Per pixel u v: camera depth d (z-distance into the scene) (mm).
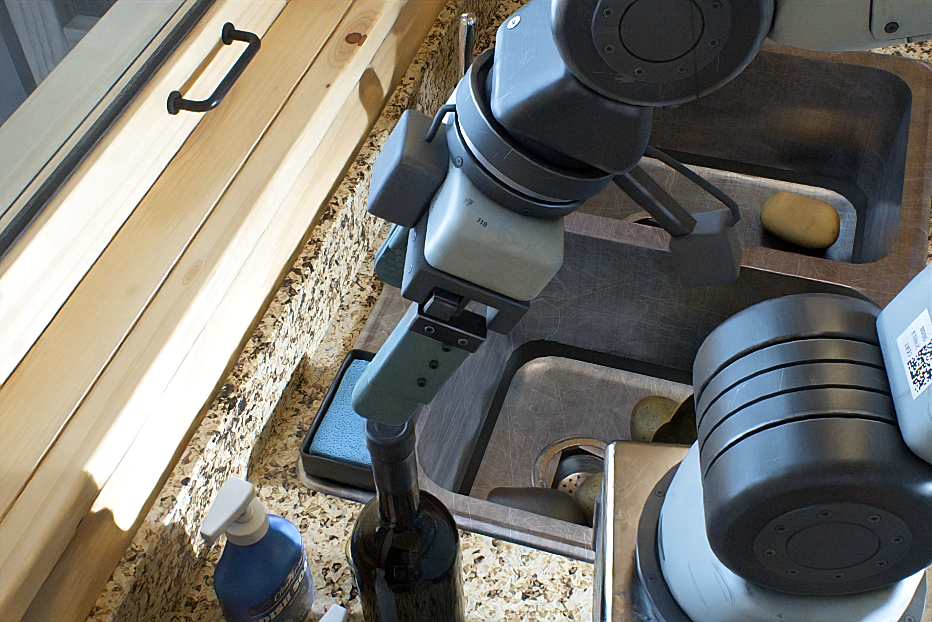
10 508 723
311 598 935
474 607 942
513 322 459
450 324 457
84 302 836
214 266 858
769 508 525
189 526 932
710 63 373
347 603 948
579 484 1253
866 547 540
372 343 1134
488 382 1280
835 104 1462
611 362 1341
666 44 366
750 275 1197
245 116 978
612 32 364
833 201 1527
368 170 1169
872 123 1458
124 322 822
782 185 1548
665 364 1323
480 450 1261
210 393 978
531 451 1273
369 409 509
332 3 1090
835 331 556
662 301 1261
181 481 915
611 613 675
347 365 1085
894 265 1184
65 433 757
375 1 1090
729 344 580
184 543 930
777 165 1548
